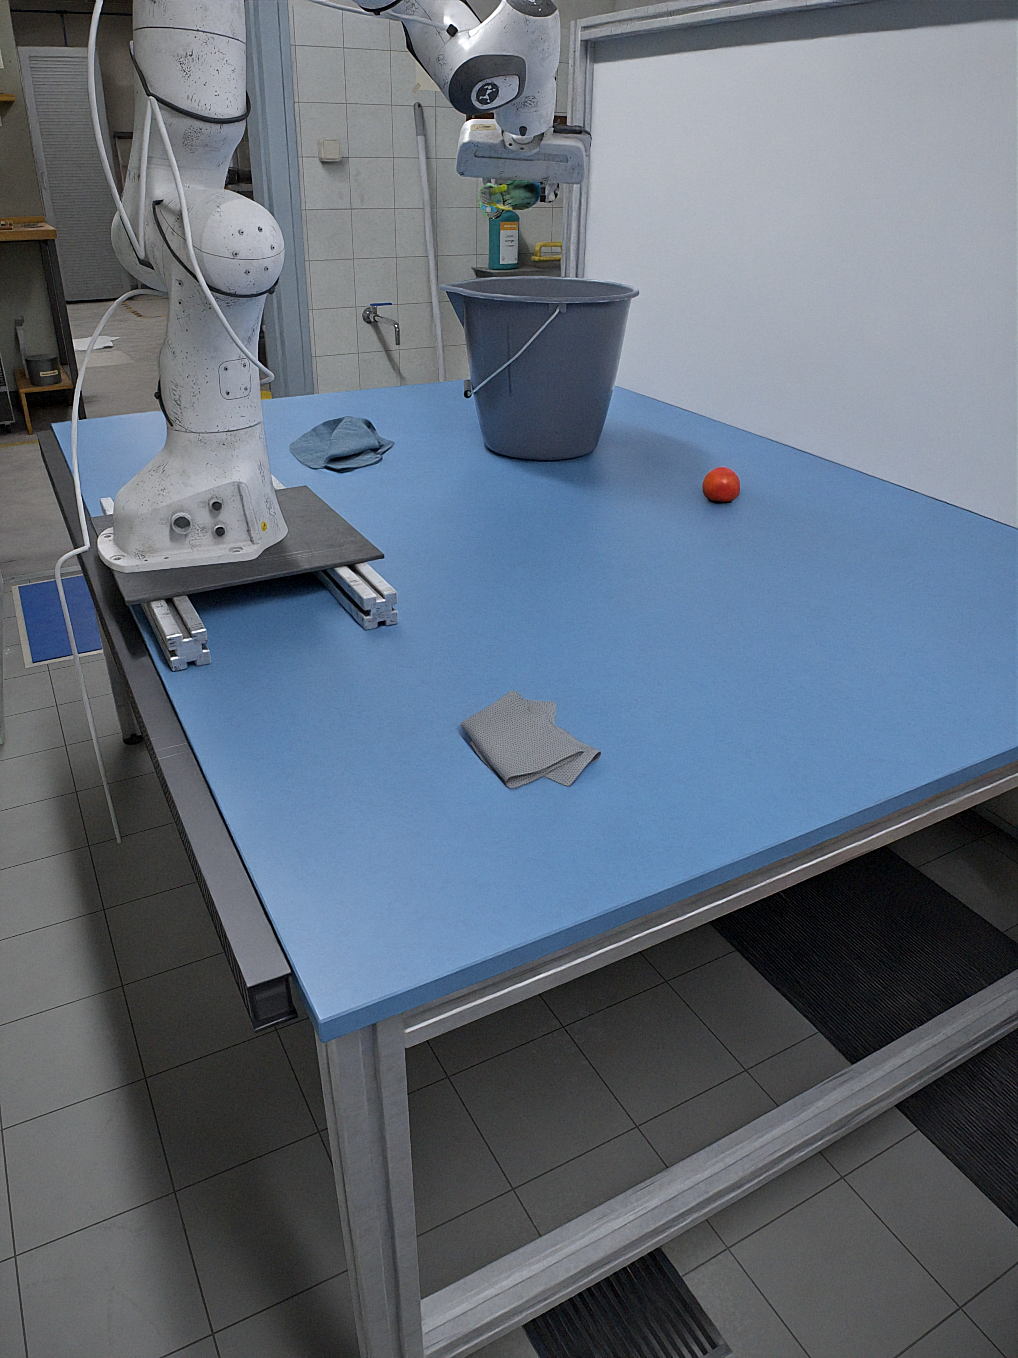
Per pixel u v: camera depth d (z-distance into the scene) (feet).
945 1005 4.898
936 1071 3.804
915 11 4.279
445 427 5.904
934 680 3.122
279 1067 4.525
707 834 2.389
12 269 15.157
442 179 9.946
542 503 4.637
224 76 2.931
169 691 2.972
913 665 3.214
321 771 2.604
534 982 2.182
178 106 2.906
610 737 2.782
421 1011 2.033
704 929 5.406
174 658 3.061
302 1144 4.165
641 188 6.322
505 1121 4.293
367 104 9.254
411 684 3.038
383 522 4.362
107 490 4.730
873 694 3.032
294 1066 4.533
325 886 2.195
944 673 3.167
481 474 5.042
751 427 5.931
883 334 4.896
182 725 2.806
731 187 5.597
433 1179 4.033
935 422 4.743
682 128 5.840
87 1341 3.398
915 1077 3.701
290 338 9.895
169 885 5.645
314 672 3.097
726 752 2.721
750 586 3.784
